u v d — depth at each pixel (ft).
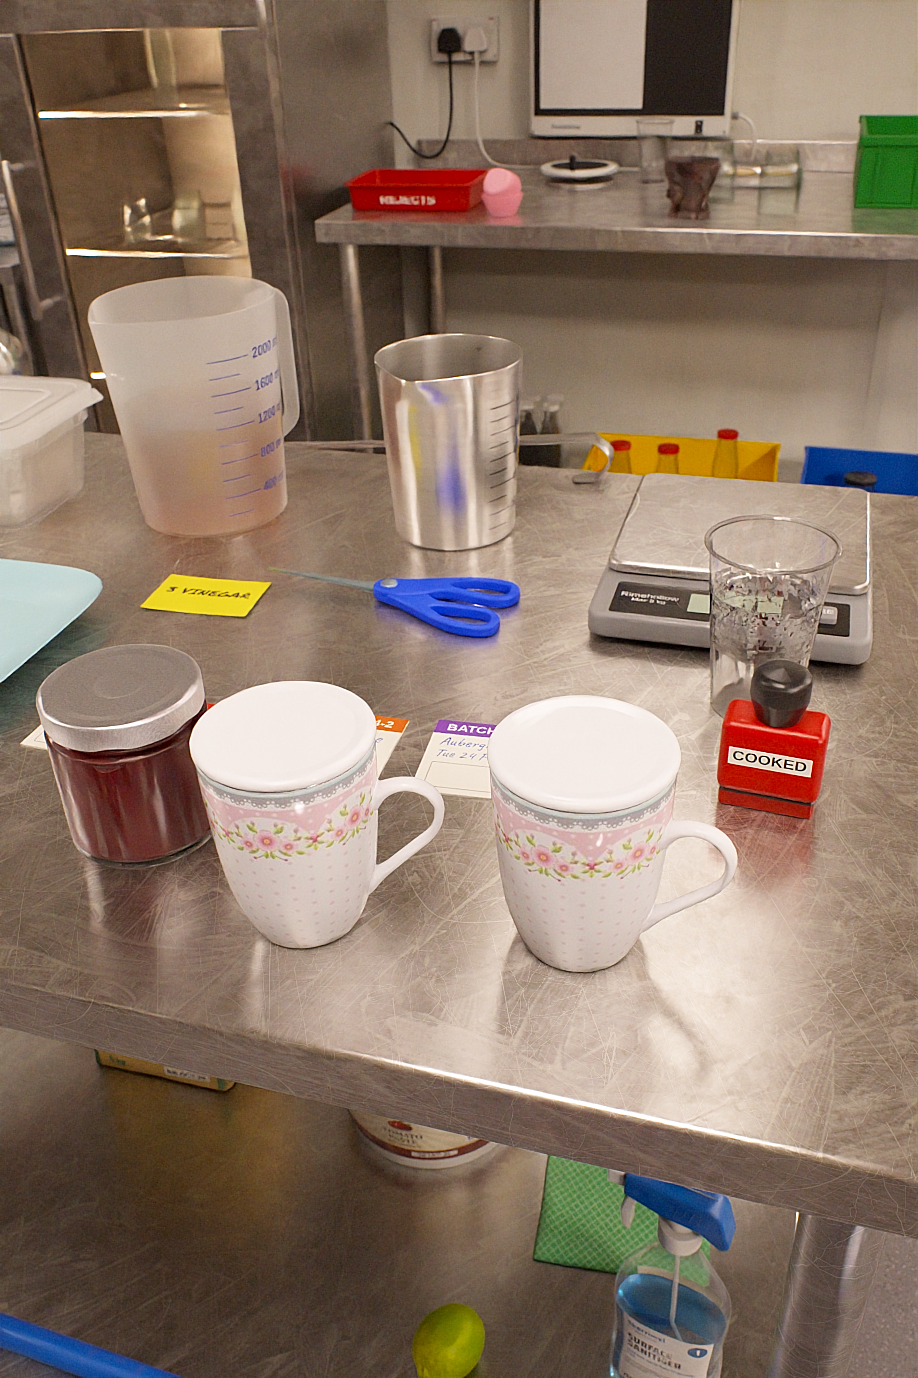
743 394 9.027
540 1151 1.683
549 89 7.968
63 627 2.695
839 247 6.338
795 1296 1.891
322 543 3.176
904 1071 1.635
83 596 2.857
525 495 3.407
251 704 1.820
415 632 2.742
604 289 8.910
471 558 3.066
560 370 9.343
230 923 1.935
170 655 2.083
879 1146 1.535
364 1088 1.723
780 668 2.009
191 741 1.736
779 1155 1.542
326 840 1.722
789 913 1.910
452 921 1.921
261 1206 3.770
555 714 1.767
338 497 3.442
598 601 2.669
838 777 2.214
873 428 8.875
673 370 9.084
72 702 1.964
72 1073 4.250
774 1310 3.423
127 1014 1.798
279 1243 3.658
